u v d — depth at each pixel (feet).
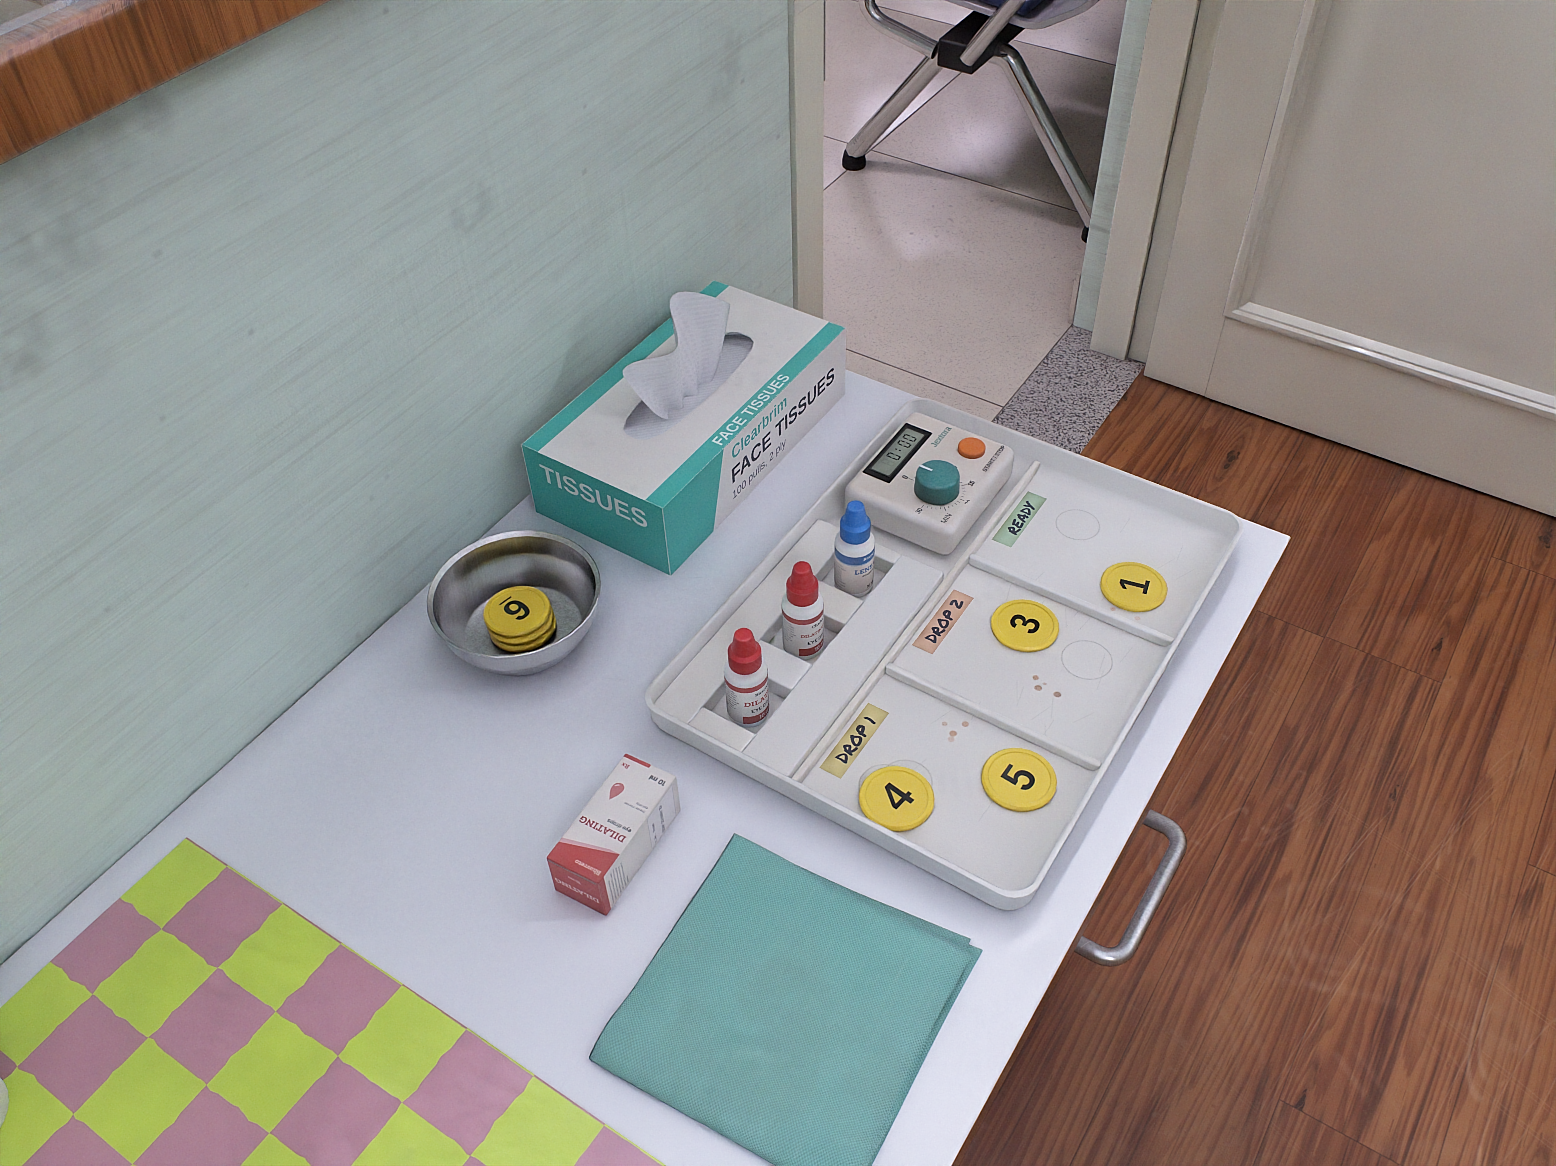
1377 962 4.802
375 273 2.161
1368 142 5.726
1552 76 5.183
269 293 1.994
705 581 2.574
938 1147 1.825
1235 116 5.968
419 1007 1.979
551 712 2.360
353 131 2.011
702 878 2.122
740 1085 1.855
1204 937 4.884
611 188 2.605
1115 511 2.666
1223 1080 4.517
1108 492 2.685
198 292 1.886
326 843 2.182
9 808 1.952
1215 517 2.583
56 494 1.817
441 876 2.135
